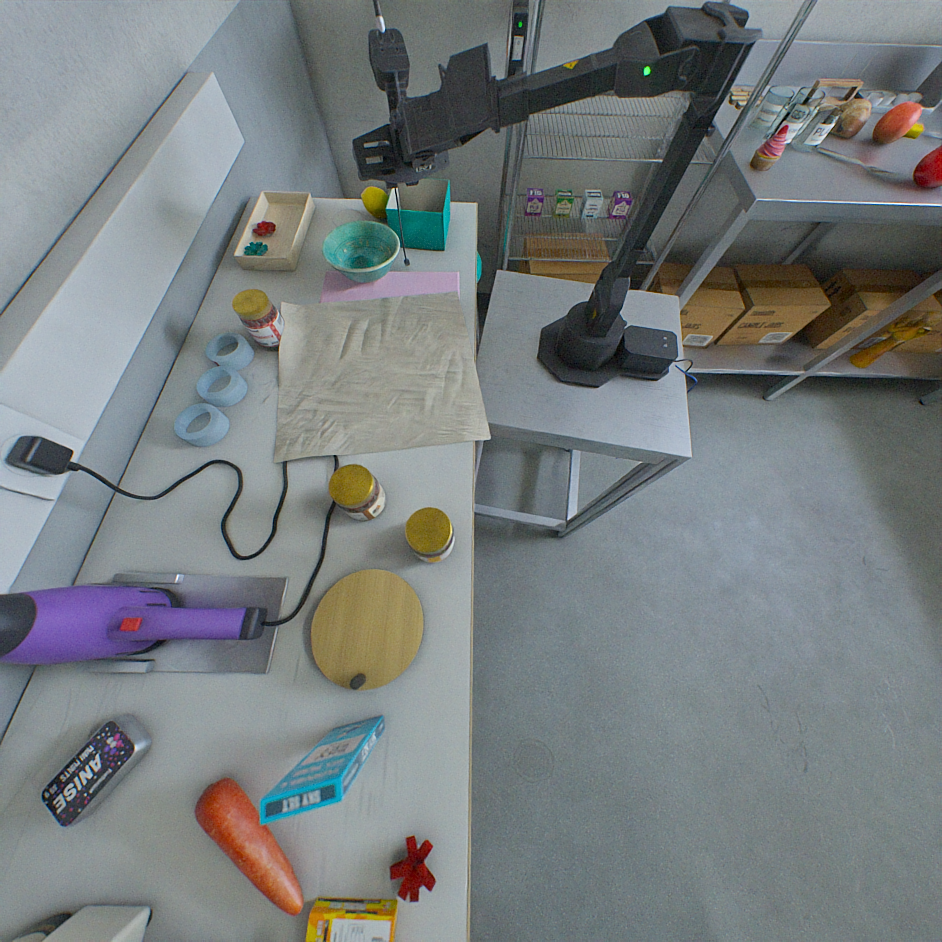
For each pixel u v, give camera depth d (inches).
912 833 41.37
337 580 18.13
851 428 64.34
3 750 15.05
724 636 49.72
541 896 38.69
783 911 38.53
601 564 53.54
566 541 54.89
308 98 42.46
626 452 26.44
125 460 20.59
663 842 40.68
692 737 44.83
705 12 13.20
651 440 25.73
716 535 55.69
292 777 10.85
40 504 14.91
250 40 31.10
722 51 12.31
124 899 13.28
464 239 29.50
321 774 10.53
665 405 27.02
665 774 43.25
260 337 22.89
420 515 16.12
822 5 36.90
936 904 38.96
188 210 22.36
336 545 18.87
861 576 53.46
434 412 22.35
